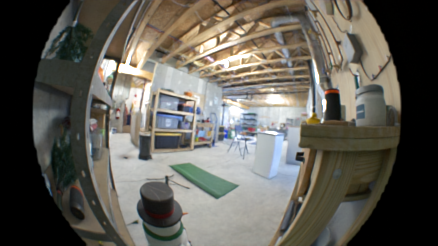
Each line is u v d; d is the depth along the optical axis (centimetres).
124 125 361.3
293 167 199.3
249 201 101.5
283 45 164.0
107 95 39.5
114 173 99.6
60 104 22.5
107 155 54.5
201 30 167.4
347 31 16.5
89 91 11.6
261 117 826.7
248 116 900.9
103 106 107.2
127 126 371.1
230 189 128.4
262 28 169.3
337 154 11.3
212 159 253.3
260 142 187.3
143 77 334.4
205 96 415.7
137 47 240.8
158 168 160.7
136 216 51.5
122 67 269.5
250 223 65.7
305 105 621.5
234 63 333.5
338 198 8.0
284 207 80.6
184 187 122.4
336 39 33.2
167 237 21.3
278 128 715.5
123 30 40.2
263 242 40.4
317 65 82.3
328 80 77.0
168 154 242.8
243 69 366.2
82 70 9.5
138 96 578.3
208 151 322.4
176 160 214.8
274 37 181.8
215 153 308.2
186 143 360.5
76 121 9.3
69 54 9.4
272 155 161.5
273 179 154.7
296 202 64.4
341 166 10.1
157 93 234.4
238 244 42.2
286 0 71.0
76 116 9.3
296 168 191.3
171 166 177.0
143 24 127.7
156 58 269.8
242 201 102.2
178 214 28.1
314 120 36.0
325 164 12.6
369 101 6.5
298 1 63.9
